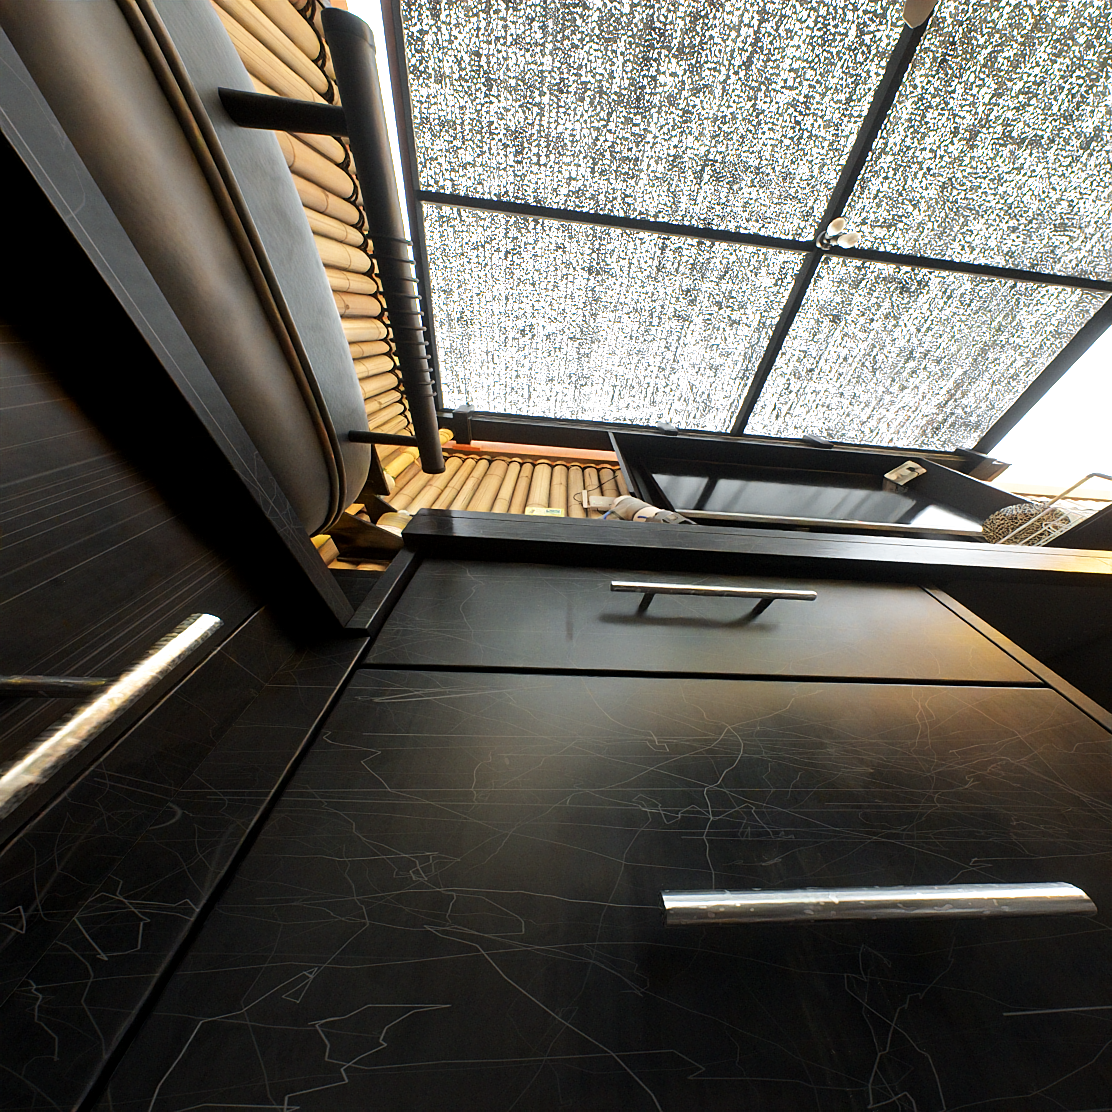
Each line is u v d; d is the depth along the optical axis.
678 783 0.183
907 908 0.127
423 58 1.376
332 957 0.125
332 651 0.231
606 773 0.184
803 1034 0.120
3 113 0.078
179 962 0.125
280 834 0.151
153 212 0.176
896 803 0.184
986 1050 0.121
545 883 0.146
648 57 1.389
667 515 0.631
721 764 0.193
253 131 0.216
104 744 0.130
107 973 0.117
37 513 0.107
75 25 0.143
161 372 0.115
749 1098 0.109
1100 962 0.141
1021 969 0.138
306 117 0.199
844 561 0.346
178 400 0.122
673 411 2.297
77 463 0.115
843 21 1.343
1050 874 0.164
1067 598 0.465
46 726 0.114
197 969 0.120
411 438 0.348
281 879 0.140
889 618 0.312
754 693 0.233
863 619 0.308
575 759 0.188
